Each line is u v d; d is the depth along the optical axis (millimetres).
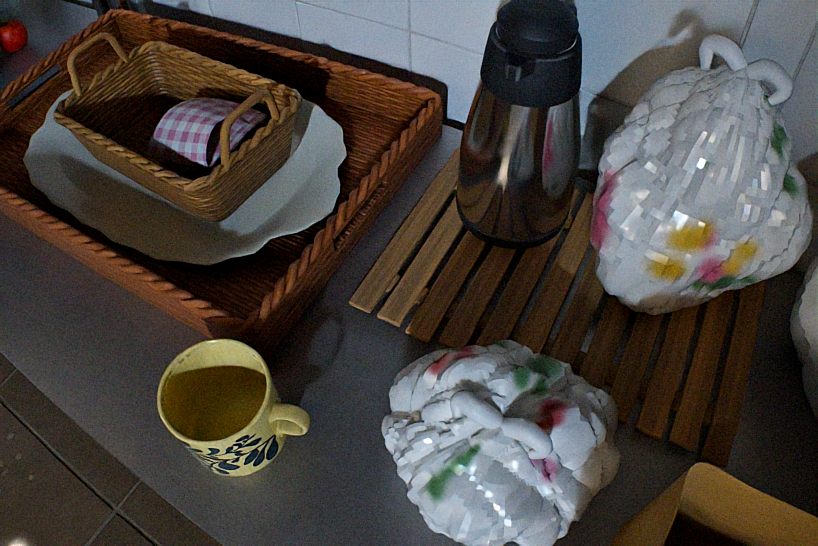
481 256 691
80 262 712
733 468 526
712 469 368
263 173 728
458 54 771
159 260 699
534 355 527
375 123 827
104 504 726
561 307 646
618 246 536
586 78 688
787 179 462
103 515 717
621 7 597
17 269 711
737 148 437
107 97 789
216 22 995
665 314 634
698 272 517
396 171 726
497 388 455
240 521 522
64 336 648
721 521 406
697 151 457
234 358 560
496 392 455
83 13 1111
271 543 510
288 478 546
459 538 439
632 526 450
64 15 1115
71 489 738
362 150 795
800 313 501
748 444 539
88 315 664
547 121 549
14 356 633
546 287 645
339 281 679
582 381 511
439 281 656
